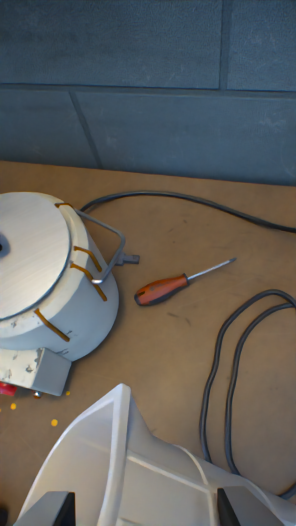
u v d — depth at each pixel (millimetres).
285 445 368
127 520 80
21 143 553
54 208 326
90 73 406
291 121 400
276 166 468
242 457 371
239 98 389
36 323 305
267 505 120
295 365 392
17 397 435
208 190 488
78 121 480
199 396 399
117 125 469
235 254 449
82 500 139
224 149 463
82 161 557
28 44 391
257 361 401
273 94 375
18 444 415
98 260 357
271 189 472
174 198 493
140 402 408
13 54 407
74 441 134
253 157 463
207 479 106
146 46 360
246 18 314
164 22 334
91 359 435
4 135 545
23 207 329
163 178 508
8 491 400
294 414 376
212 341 417
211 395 397
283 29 315
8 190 551
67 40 375
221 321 423
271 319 414
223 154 471
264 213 462
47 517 86
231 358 407
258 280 432
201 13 319
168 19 331
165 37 347
